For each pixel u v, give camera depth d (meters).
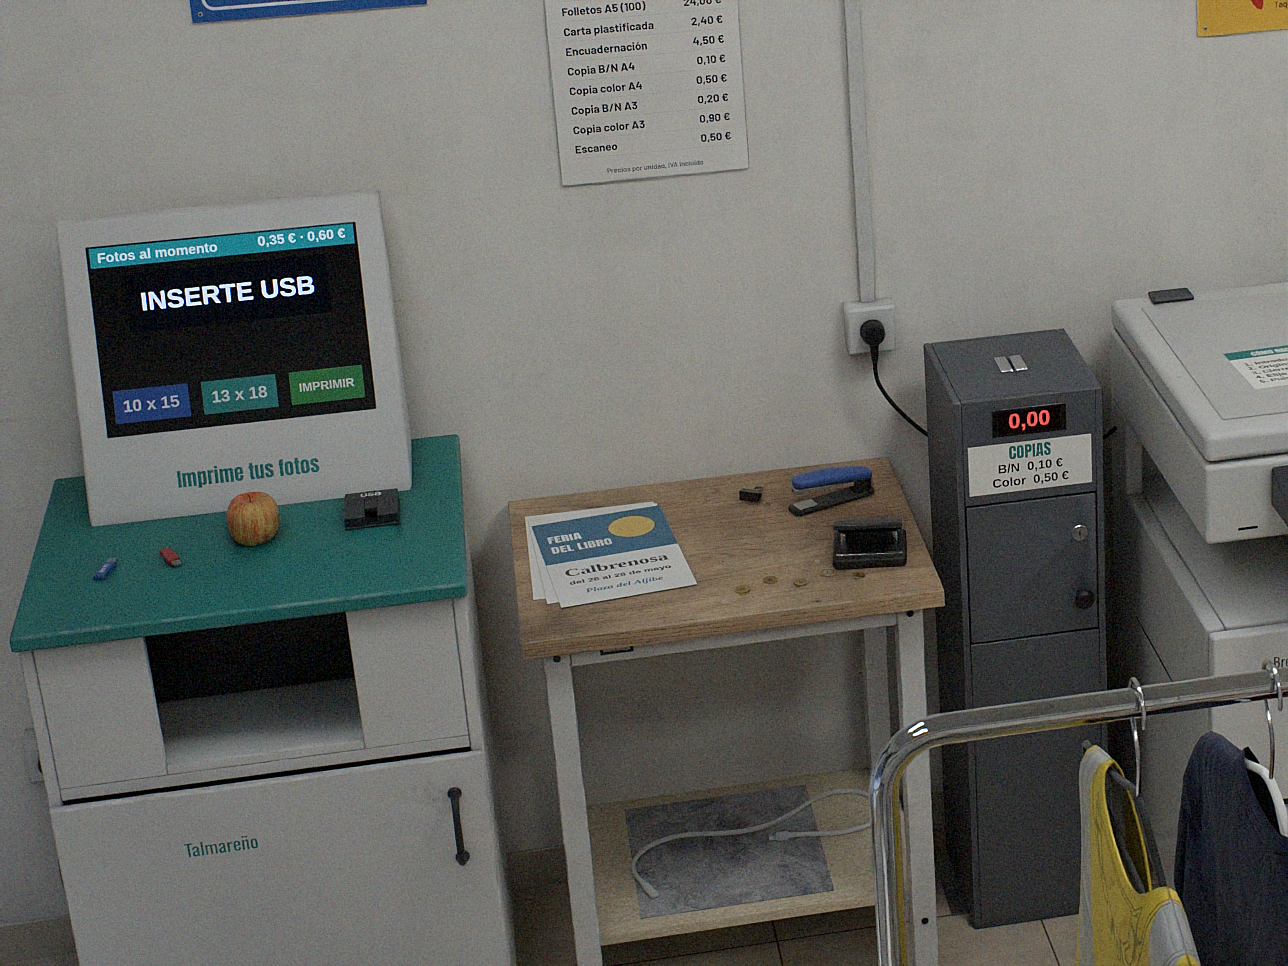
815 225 4.271
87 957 3.842
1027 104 4.270
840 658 4.580
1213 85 4.327
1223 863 2.301
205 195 4.041
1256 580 4.102
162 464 3.966
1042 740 4.341
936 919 4.237
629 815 4.483
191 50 3.955
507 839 4.574
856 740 4.648
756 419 4.377
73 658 3.680
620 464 4.355
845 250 4.298
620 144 4.144
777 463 4.415
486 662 4.439
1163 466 4.117
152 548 3.875
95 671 3.694
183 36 3.945
